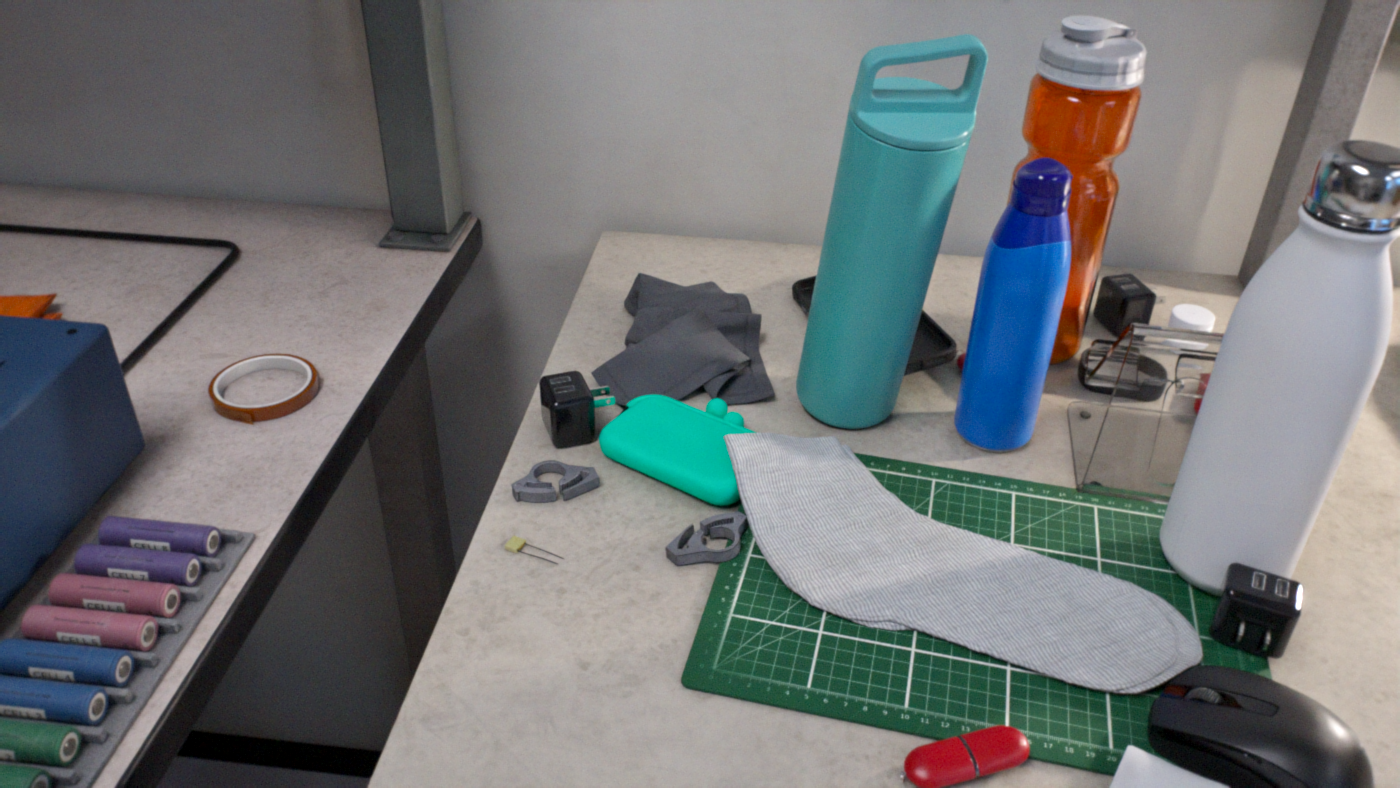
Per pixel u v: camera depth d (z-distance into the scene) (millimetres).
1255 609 593
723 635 613
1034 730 565
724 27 923
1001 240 685
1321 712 532
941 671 596
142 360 829
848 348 724
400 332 868
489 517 693
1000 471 741
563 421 738
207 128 1027
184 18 971
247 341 853
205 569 643
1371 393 826
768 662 598
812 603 629
